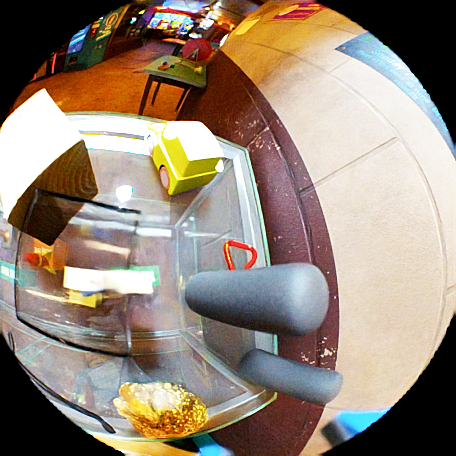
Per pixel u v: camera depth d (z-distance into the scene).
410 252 0.076
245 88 0.384
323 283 0.061
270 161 0.291
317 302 0.054
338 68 0.109
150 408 0.059
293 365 0.108
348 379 0.087
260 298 0.067
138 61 1.627
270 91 0.282
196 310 0.132
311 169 0.210
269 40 0.245
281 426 0.114
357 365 0.089
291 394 0.076
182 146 0.132
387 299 0.092
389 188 0.103
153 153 0.175
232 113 0.447
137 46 1.802
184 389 0.100
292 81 0.217
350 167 0.151
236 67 0.457
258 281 0.075
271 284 0.067
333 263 0.172
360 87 0.094
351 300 0.137
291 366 0.107
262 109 0.312
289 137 0.246
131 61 1.514
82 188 0.101
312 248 0.204
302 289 0.056
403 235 0.087
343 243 0.162
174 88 1.789
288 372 0.100
